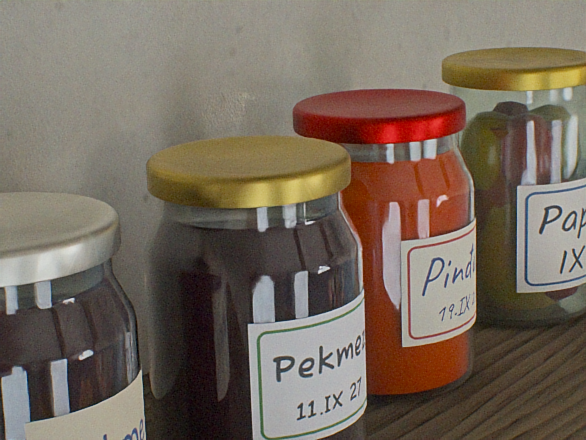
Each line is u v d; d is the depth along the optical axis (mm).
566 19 1103
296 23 811
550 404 672
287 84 811
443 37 951
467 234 676
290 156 576
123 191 708
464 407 672
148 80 713
